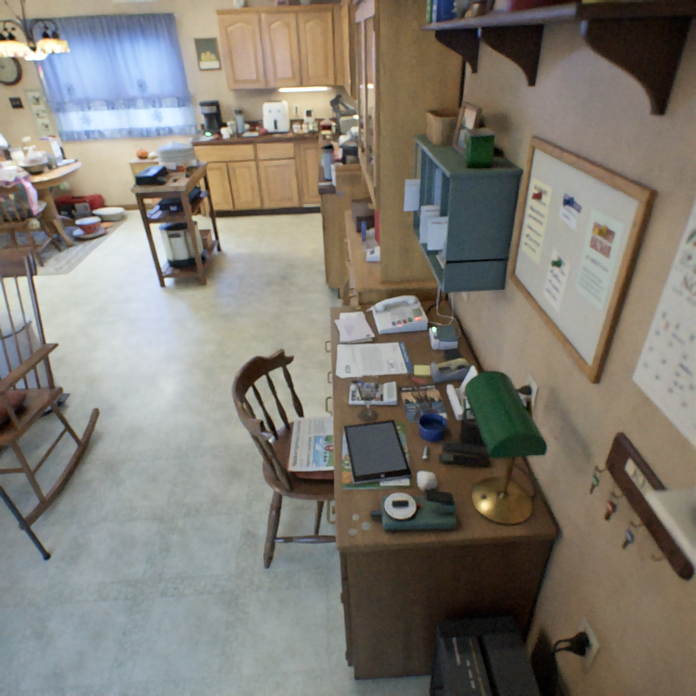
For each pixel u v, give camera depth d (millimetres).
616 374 951
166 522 2211
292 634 1774
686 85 724
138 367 3288
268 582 1947
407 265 2271
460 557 1286
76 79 5527
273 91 5780
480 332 1846
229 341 3530
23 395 2266
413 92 1878
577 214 1050
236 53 5277
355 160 3510
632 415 906
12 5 5218
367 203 3079
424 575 1324
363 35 2225
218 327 3710
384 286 2283
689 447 761
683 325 752
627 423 924
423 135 1859
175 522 2209
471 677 1241
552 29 1134
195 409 2887
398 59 1815
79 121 5790
